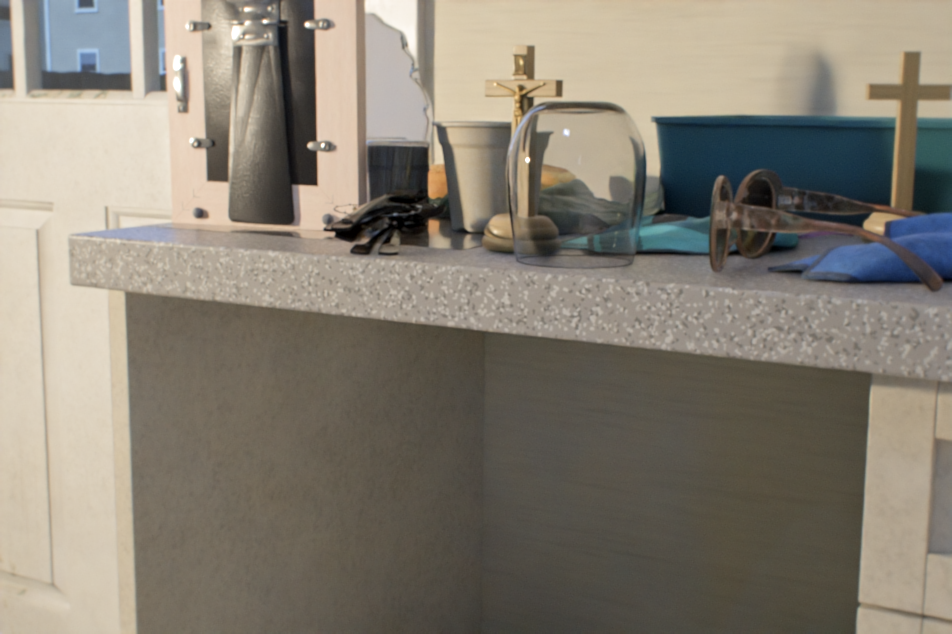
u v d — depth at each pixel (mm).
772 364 1363
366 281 846
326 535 1276
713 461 1410
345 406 1286
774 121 1057
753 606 1410
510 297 795
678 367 1416
